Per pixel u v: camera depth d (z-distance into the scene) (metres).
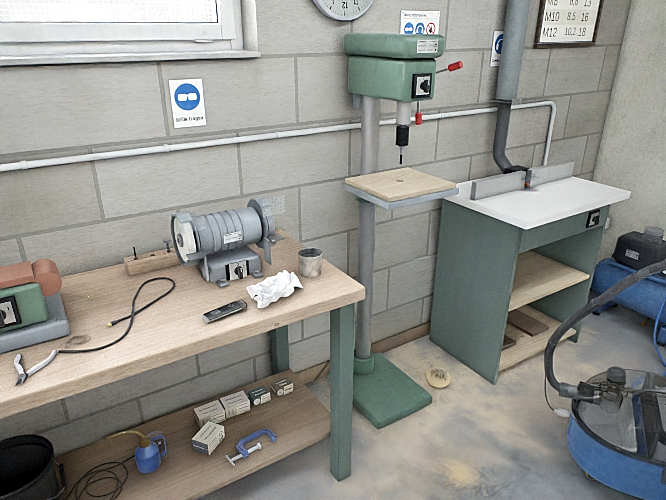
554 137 2.873
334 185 2.156
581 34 2.670
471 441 2.122
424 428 2.189
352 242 2.323
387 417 2.184
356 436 2.147
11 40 1.471
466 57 2.309
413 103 2.234
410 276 2.619
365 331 2.365
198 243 1.541
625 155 3.033
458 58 2.285
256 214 1.669
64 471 1.608
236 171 1.890
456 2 2.170
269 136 1.889
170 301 1.520
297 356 2.383
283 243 1.924
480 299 2.400
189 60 1.663
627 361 2.628
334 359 1.728
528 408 2.305
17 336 1.277
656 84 2.807
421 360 2.632
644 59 2.830
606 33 2.802
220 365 2.159
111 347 1.304
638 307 2.807
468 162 2.558
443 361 2.626
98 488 1.667
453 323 2.601
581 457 1.883
